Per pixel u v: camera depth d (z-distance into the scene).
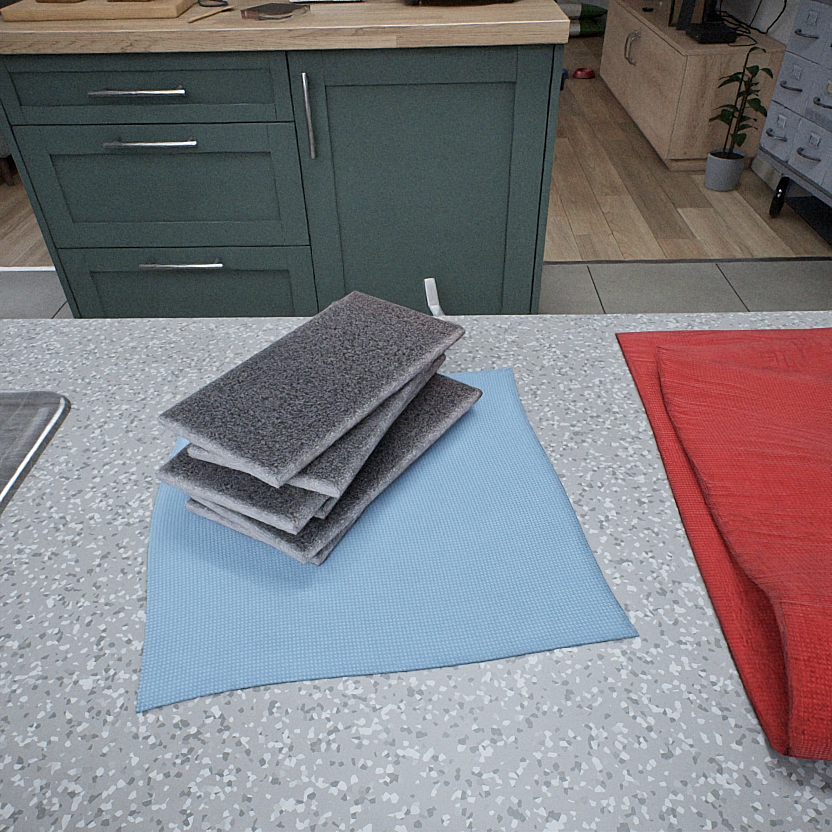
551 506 0.345
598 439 0.385
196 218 1.670
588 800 0.239
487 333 0.475
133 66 1.463
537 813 0.236
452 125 1.524
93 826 0.237
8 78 1.485
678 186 3.096
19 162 1.593
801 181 2.529
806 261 2.502
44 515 0.351
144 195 1.639
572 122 3.880
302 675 0.277
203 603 0.305
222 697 0.272
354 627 0.294
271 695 0.272
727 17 3.433
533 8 1.466
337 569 0.318
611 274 2.469
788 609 0.255
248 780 0.247
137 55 1.450
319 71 1.458
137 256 1.726
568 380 0.430
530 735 0.257
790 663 0.244
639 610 0.298
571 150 3.515
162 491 0.361
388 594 0.307
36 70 1.474
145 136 1.549
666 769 0.246
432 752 0.253
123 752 0.256
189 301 1.809
